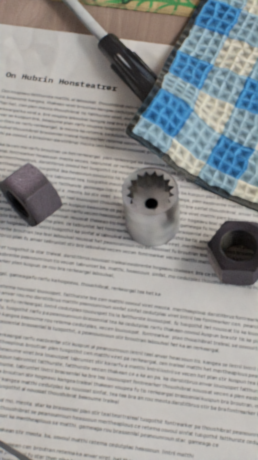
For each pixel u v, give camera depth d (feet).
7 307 2.619
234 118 2.836
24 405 2.523
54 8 2.973
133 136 2.742
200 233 2.710
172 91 2.783
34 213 2.625
